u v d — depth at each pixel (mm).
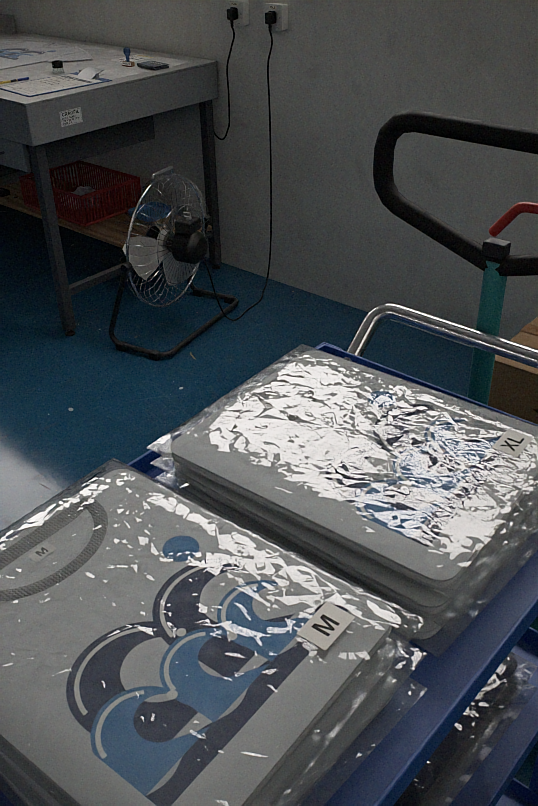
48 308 3345
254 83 3138
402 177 2876
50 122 2718
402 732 686
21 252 3864
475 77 2541
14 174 4562
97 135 2963
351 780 651
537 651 1174
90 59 3240
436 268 2946
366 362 1163
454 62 2566
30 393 2786
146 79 2958
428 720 695
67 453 2487
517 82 2461
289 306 3314
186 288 3199
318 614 694
